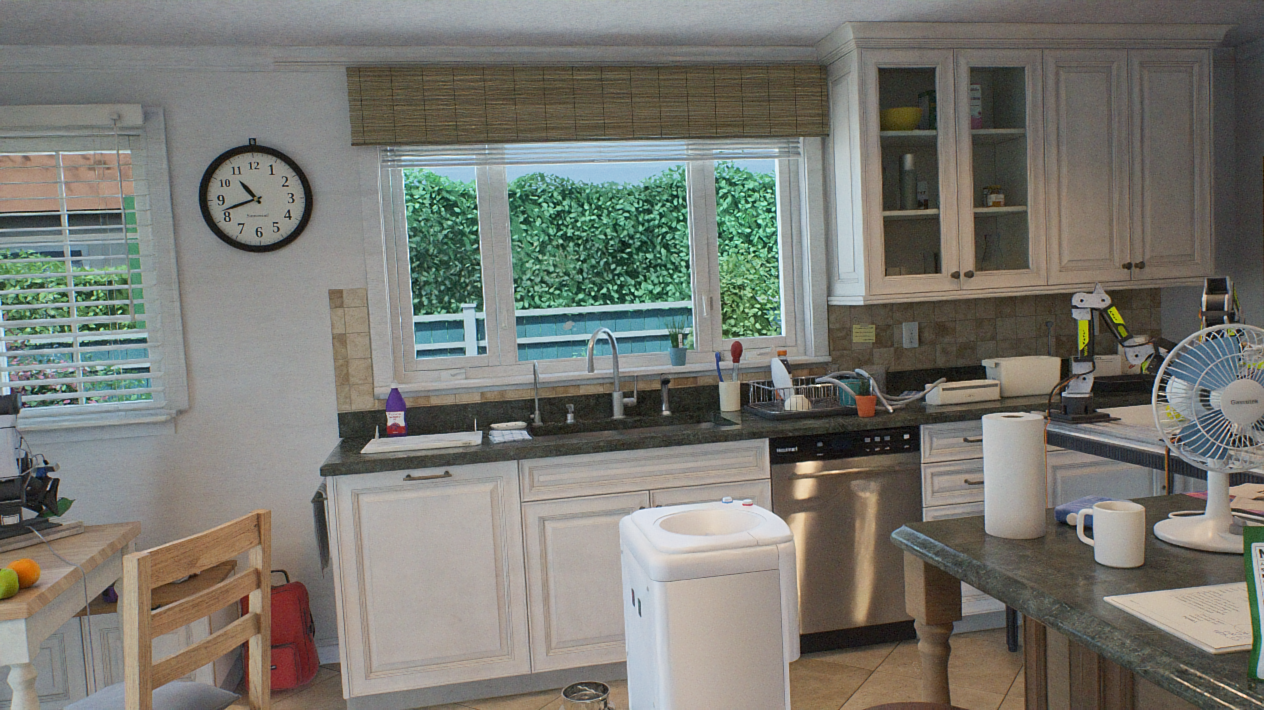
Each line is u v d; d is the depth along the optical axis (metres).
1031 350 4.299
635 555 1.482
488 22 3.376
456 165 3.728
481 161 3.827
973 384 3.739
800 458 3.437
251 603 2.223
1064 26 3.809
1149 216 4.004
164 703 2.115
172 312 3.535
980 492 3.600
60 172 3.502
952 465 3.572
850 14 3.518
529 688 3.361
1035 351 4.304
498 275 3.857
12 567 2.315
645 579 1.417
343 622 3.140
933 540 1.813
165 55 3.465
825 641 3.587
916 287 3.801
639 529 1.525
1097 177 3.937
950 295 3.819
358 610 3.148
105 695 2.177
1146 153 3.985
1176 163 4.010
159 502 3.585
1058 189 3.904
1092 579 1.531
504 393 3.818
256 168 3.568
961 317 4.217
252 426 3.638
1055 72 3.866
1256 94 4.336
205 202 3.522
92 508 3.538
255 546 2.182
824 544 3.479
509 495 3.231
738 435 3.353
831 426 3.425
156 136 3.487
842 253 3.941
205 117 3.537
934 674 1.908
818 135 3.954
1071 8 3.595
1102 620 1.351
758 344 4.117
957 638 3.656
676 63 3.873
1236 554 1.622
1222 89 4.435
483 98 3.668
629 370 3.886
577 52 3.762
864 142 3.716
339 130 3.637
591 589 3.309
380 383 3.708
